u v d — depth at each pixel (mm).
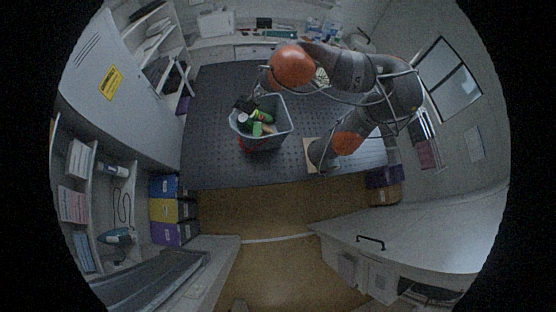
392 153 1612
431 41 592
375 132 1247
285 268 1363
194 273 488
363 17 1212
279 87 411
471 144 436
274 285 1264
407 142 1353
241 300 1116
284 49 316
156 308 137
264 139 790
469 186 443
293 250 1454
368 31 1439
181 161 903
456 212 347
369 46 1378
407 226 611
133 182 532
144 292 158
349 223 1208
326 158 889
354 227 1034
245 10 1176
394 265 342
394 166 1517
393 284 424
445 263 132
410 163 1316
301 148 1062
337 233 988
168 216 890
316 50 350
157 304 148
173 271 388
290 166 1019
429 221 500
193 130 991
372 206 1749
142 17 331
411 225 594
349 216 1501
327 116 1195
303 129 1116
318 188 1740
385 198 1420
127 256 359
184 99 1366
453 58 425
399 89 290
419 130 1030
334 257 1159
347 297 1236
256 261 1355
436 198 876
